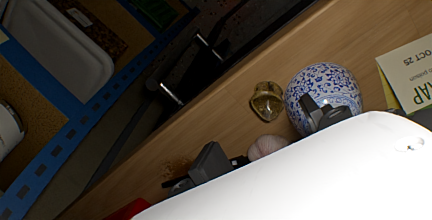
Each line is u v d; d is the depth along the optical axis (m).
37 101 0.346
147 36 0.684
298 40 0.241
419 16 0.203
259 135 0.310
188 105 0.323
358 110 0.222
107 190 0.421
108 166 0.817
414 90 0.205
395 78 0.218
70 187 0.722
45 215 0.615
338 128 0.064
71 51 0.557
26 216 0.570
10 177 0.491
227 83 0.278
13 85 0.336
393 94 0.253
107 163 0.820
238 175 0.070
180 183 0.122
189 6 1.116
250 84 0.275
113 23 0.673
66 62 0.576
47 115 0.359
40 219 0.597
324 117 0.097
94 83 0.600
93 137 0.890
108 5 0.645
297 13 0.286
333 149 0.053
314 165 0.050
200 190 0.076
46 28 0.528
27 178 0.262
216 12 1.116
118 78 0.485
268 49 0.252
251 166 0.073
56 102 0.352
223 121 0.306
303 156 0.058
